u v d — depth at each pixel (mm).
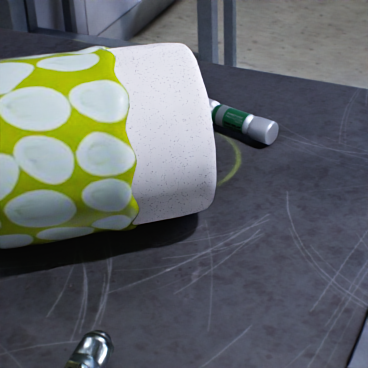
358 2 2854
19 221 364
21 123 353
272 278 380
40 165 354
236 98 521
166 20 2781
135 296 373
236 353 342
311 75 2421
